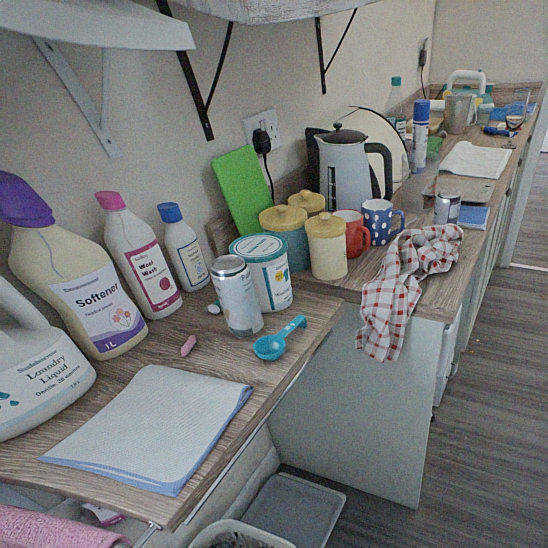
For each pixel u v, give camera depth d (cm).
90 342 69.1
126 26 56.4
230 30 76.1
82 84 69.0
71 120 67.9
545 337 221.6
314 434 138.9
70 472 56.0
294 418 136.7
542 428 175.1
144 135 77.1
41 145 65.3
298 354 73.6
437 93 227.1
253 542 123.9
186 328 79.5
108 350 71.3
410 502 145.4
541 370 202.2
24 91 64.2
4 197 57.1
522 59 209.9
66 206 68.1
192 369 70.8
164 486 53.5
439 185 133.2
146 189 78.9
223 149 94.6
